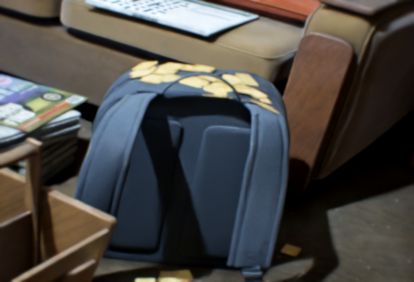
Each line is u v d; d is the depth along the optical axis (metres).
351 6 1.202
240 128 1.083
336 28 1.230
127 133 0.971
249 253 1.130
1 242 0.984
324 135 1.336
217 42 1.385
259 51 1.356
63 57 1.631
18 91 1.473
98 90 1.623
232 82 1.086
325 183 1.632
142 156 1.116
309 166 1.382
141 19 1.458
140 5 1.470
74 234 0.992
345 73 1.247
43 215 1.010
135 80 1.110
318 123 1.324
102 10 1.489
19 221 0.994
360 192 1.613
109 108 1.078
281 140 1.031
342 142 1.383
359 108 1.346
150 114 1.074
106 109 1.080
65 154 1.507
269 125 1.016
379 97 1.407
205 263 1.277
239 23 1.444
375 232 1.465
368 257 1.379
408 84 1.605
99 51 1.565
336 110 1.318
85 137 1.694
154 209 1.186
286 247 1.375
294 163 1.397
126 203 1.179
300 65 1.285
